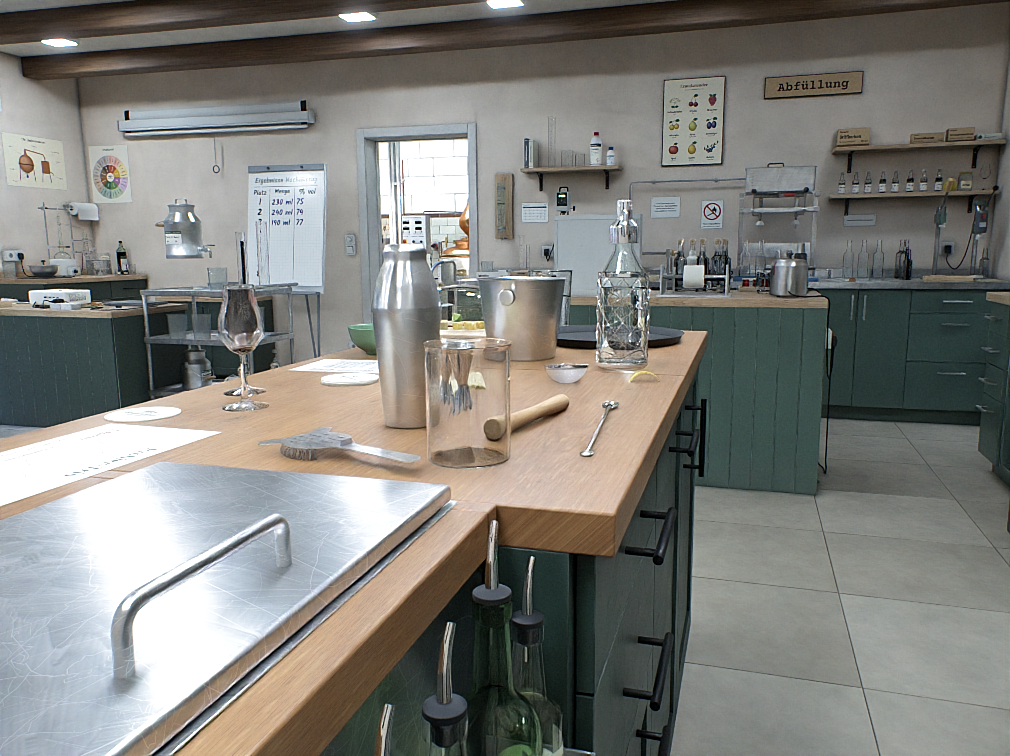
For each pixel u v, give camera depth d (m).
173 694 0.377
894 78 5.452
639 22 5.318
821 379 3.618
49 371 5.128
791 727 1.936
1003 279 5.125
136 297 7.324
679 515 1.671
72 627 0.445
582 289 3.913
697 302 3.718
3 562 0.538
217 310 6.842
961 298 4.946
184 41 6.218
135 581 0.504
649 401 1.166
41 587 0.497
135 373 5.134
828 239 5.724
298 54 6.043
